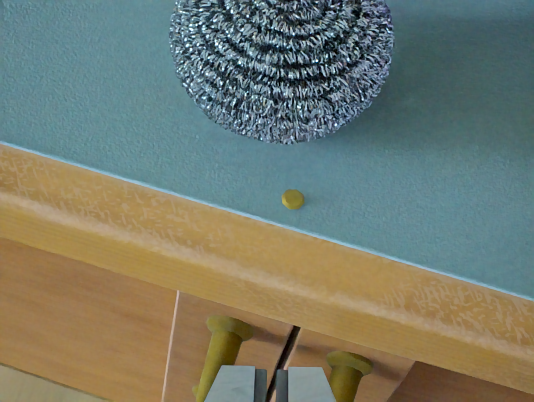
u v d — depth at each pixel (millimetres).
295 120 400
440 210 429
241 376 206
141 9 451
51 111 429
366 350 527
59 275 569
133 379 677
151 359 638
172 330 569
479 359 424
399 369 536
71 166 424
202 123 433
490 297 420
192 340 573
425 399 584
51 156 422
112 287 564
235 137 432
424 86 450
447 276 422
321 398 199
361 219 424
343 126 439
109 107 432
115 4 450
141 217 419
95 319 608
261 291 422
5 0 446
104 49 442
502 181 437
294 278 415
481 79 454
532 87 455
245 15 392
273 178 427
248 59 387
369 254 422
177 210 421
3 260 572
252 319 530
